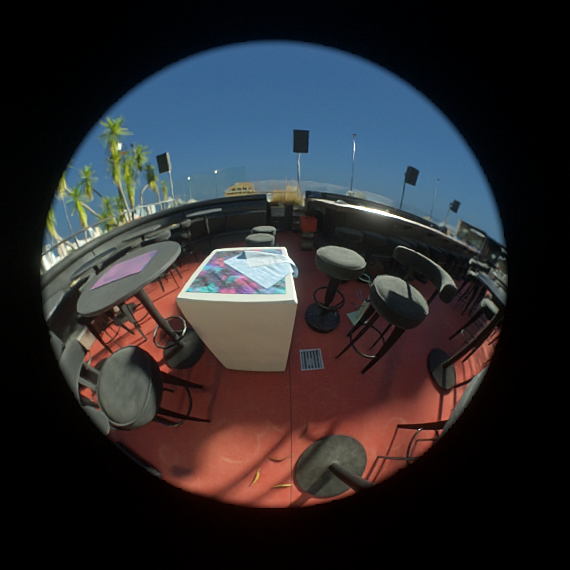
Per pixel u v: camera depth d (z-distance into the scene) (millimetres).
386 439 288
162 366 826
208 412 599
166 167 2857
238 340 615
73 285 582
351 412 572
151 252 660
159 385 312
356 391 706
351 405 620
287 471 261
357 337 783
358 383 758
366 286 1824
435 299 1371
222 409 640
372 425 432
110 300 287
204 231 3090
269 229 2109
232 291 500
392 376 713
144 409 188
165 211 2529
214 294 486
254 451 393
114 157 1052
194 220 2852
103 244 1300
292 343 1157
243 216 3283
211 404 658
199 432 449
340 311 1456
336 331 1233
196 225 2902
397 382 649
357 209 1633
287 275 591
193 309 486
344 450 330
